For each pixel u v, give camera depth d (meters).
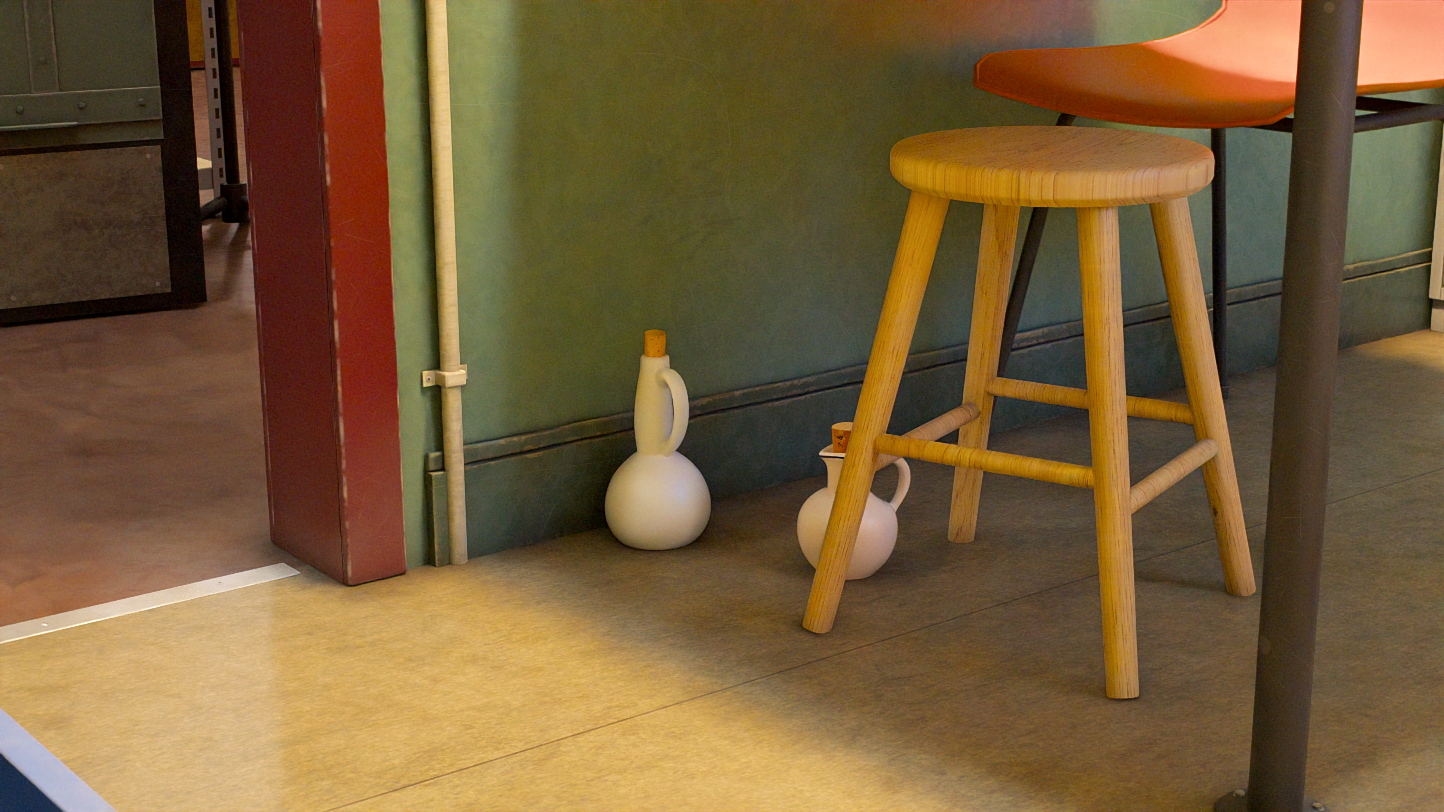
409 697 1.872
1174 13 2.730
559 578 2.164
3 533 2.309
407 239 2.112
